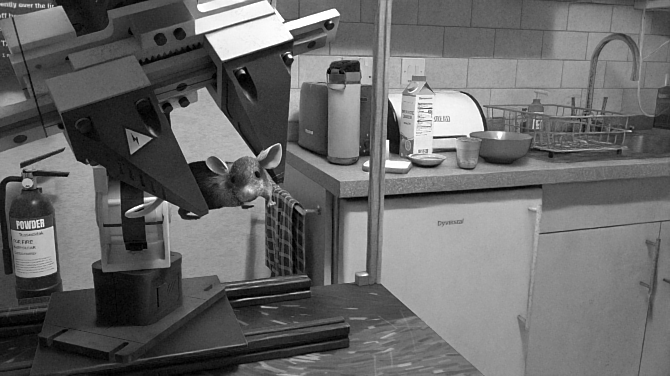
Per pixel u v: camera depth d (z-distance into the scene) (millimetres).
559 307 1638
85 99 266
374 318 835
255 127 293
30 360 646
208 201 287
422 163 1453
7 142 270
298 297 891
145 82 278
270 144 294
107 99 271
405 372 695
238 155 1821
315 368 699
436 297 1460
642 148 2171
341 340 745
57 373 613
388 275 1398
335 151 1461
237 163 282
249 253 1902
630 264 1698
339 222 1366
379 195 930
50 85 267
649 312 1770
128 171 276
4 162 1600
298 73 1824
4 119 267
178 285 745
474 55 2023
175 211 1790
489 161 1544
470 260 1472
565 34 2134
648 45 2279
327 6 1808
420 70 1954
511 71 2088
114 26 285
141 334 676
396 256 1394
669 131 2196
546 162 1566
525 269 1540
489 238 1478
